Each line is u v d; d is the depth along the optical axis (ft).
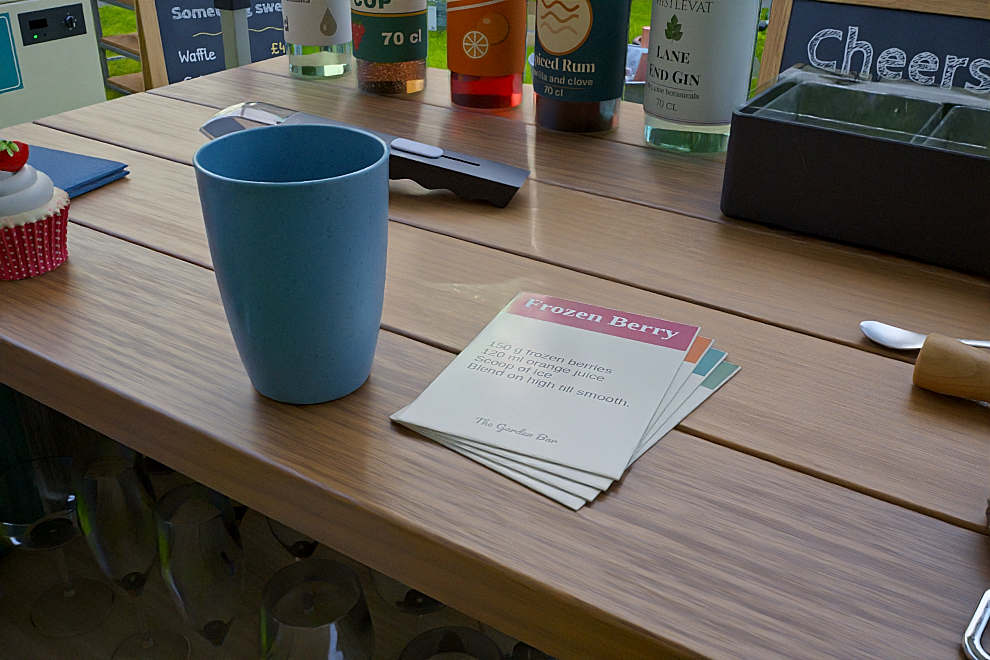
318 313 1.372
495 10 2.771
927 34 5.959
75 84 11.480
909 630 1.091
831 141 2.000
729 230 2.143
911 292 1.880
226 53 4.035
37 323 1.700
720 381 1.561
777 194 2.110
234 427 1.427
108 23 19.393
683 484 1.326
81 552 3.039
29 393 1.675
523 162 2.531
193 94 3.076
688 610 1.115
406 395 1.515
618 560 1.189
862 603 1.129
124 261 1.938
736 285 1.892
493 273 1.921
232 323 1.427
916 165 1.926
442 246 2.035
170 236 2.057
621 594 1.137
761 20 21.012
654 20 2.512
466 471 1.344
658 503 1.289
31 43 10.851
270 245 1.305
